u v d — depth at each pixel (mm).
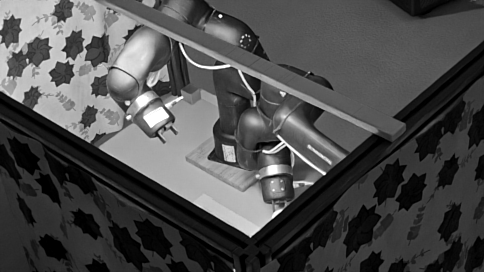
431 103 1835
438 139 1823
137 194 1737
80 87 2819
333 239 1705
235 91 2640
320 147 2328
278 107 2385
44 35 2675
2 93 1975
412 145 1773
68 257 2049
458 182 1941
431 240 1948
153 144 2915
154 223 1704
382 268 1882
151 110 2362
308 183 2610
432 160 1835
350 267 1801
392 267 1904
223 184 2769
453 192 1939
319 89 1867
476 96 1887
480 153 1988
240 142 2564
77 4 2710
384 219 1816
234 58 1959
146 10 2104
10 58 2619
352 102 1832
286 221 1671
